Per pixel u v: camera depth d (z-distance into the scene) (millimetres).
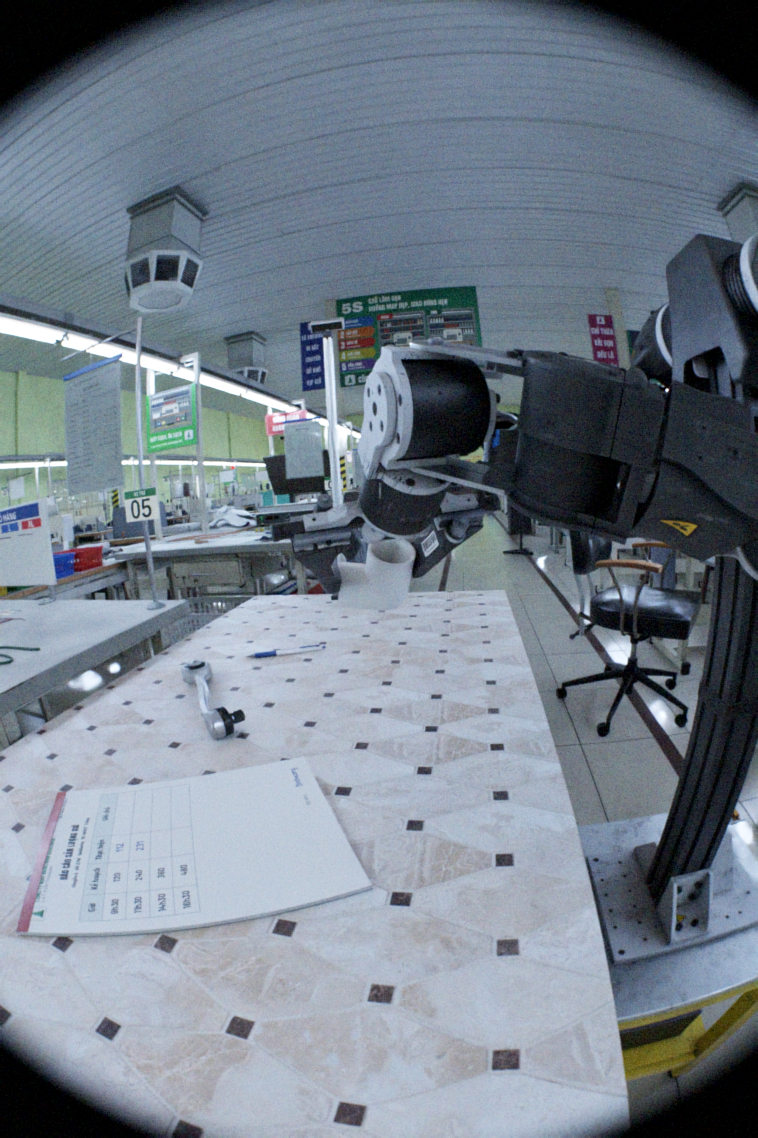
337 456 1173
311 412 6350
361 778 450
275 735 545
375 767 470
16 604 1098
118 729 545
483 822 366
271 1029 169
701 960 308
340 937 249
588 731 1712
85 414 922
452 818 376
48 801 366
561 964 203
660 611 1537
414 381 215
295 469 2498
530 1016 169
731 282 242
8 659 627
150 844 326
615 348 7200
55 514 2948
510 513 7969
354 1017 182
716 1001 259
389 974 216
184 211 3846
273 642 907
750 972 255
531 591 4091
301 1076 137
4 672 566
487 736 513
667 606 1566
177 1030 155
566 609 3446
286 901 278
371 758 488
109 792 395
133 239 3780
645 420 169
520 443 220
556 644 2734
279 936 248
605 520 205
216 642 920
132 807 376
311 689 680
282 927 257
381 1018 181
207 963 215
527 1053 143
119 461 928
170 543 2358
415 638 883
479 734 520
